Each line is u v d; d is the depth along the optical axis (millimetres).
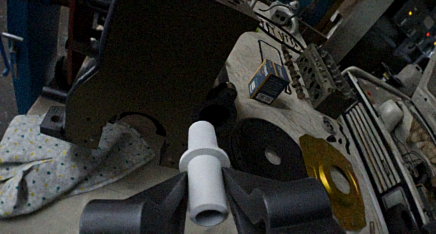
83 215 61
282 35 1493
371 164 1444
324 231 58
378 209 1274
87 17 398
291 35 1564
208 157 134
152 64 269
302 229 60
